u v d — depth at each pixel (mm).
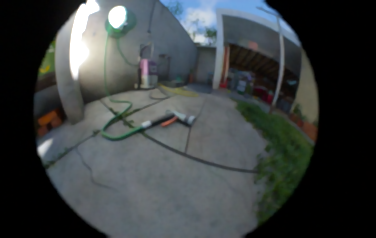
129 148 178
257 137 222
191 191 94
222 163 151
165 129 276
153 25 710
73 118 165
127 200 56
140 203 59
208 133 268
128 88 927
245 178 90
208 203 64
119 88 796
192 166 151
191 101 613
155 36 896
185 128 289
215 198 71
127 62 733
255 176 77
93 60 348
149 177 117
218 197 71
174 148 201
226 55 1225
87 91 416
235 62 3681
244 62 3114
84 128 183
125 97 629
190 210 55
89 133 173
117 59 603
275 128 247
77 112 189
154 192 88
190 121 285
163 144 217
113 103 477
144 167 137
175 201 74
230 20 744
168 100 592
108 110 367
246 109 499
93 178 60
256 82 3334
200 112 446
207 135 257
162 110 420
